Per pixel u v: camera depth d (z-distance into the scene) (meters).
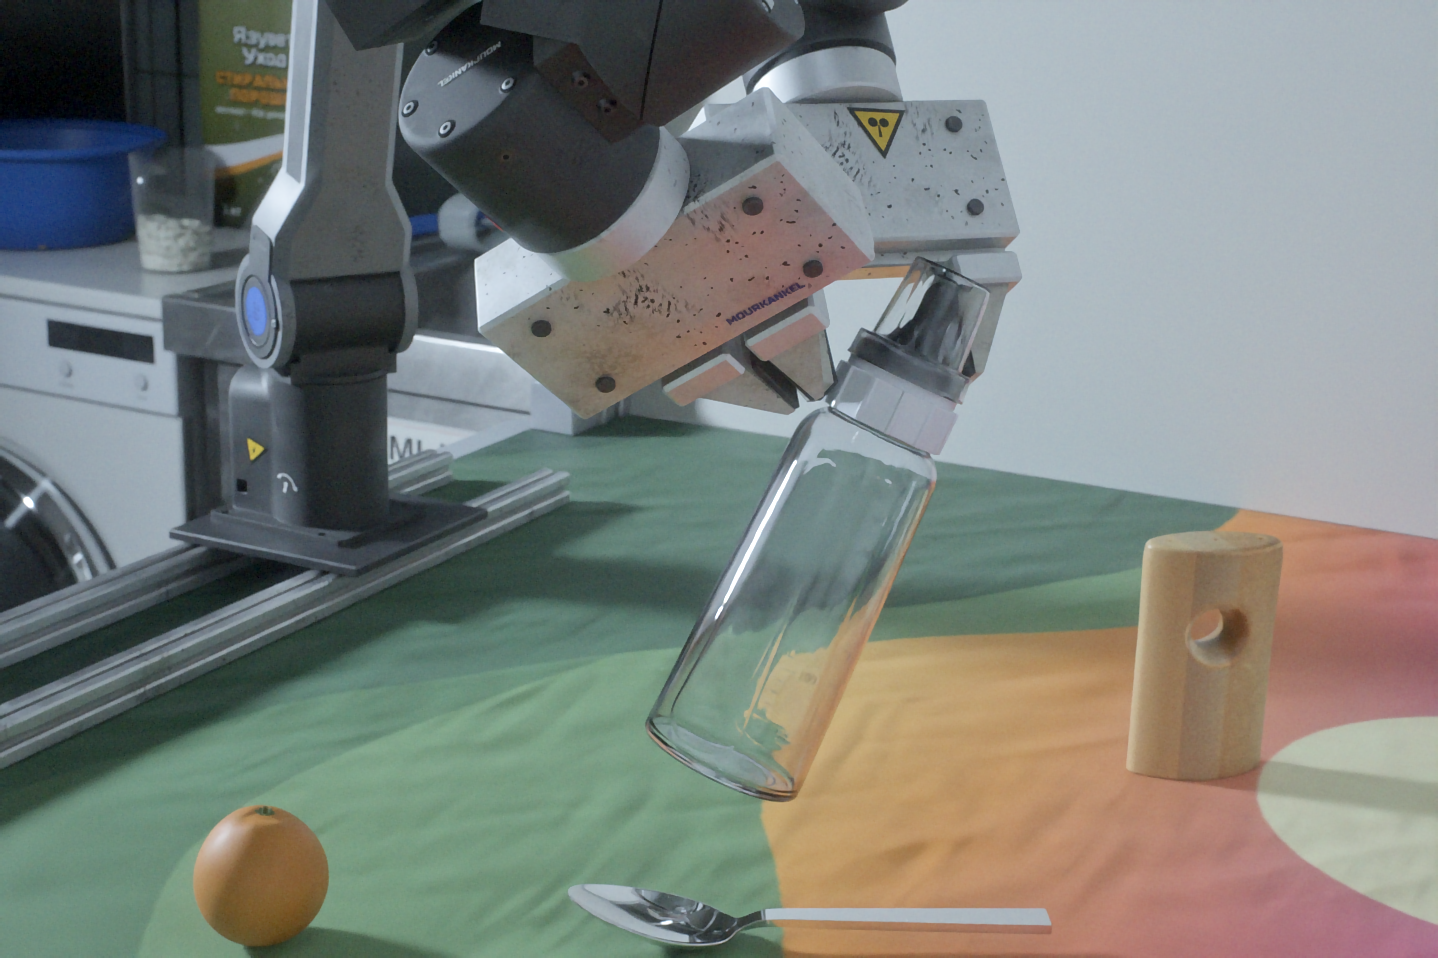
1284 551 1.292
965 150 0.771
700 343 0.669
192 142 2.956
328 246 1.138
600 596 1.178
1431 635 1.155
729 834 0.893
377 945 0.795
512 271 0.659
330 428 1.166
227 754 0.958
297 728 0.989
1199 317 1.359
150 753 0.957
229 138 2.609
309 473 1.173
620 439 1.498
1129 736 0.965
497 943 0.799
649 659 1.087
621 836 0.889
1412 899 0.855
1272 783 0.960
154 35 2.944
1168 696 0.950
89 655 1.071
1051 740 1.000
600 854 0.872
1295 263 1.323
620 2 0.563
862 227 0.652
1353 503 1.342
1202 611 0.938
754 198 0.624
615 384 0.677
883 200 0.751
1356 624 1.169
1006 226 0.765
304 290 1.142
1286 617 1.176
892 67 0.770
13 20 3.028
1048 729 1.013
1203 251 1.348
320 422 1.164
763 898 0.839
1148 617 0.945
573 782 0.939
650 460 1.448
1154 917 0.833
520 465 1.427
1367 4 1.269
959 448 1.455
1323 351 1.328
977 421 1.445
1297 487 1.355
